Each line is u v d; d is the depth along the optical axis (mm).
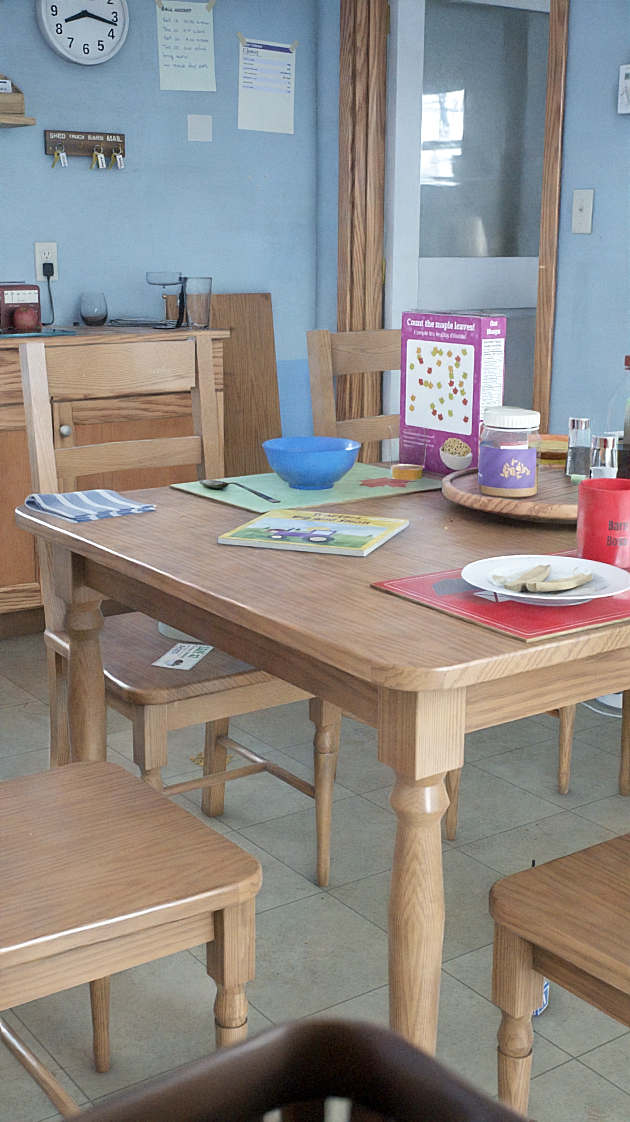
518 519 1905
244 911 1513
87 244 4142
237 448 4492
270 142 4444
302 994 2081
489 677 1291
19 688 3459
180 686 2120
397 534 1807
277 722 3232
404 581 1547
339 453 2047
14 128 3938
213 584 1545
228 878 1487
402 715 1339
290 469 2056
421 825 1369
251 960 1533
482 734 3164
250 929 1523
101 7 3983
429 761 1341
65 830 1602
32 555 3789
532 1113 1803
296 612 1434
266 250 4517
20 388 3659
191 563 1642
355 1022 199
